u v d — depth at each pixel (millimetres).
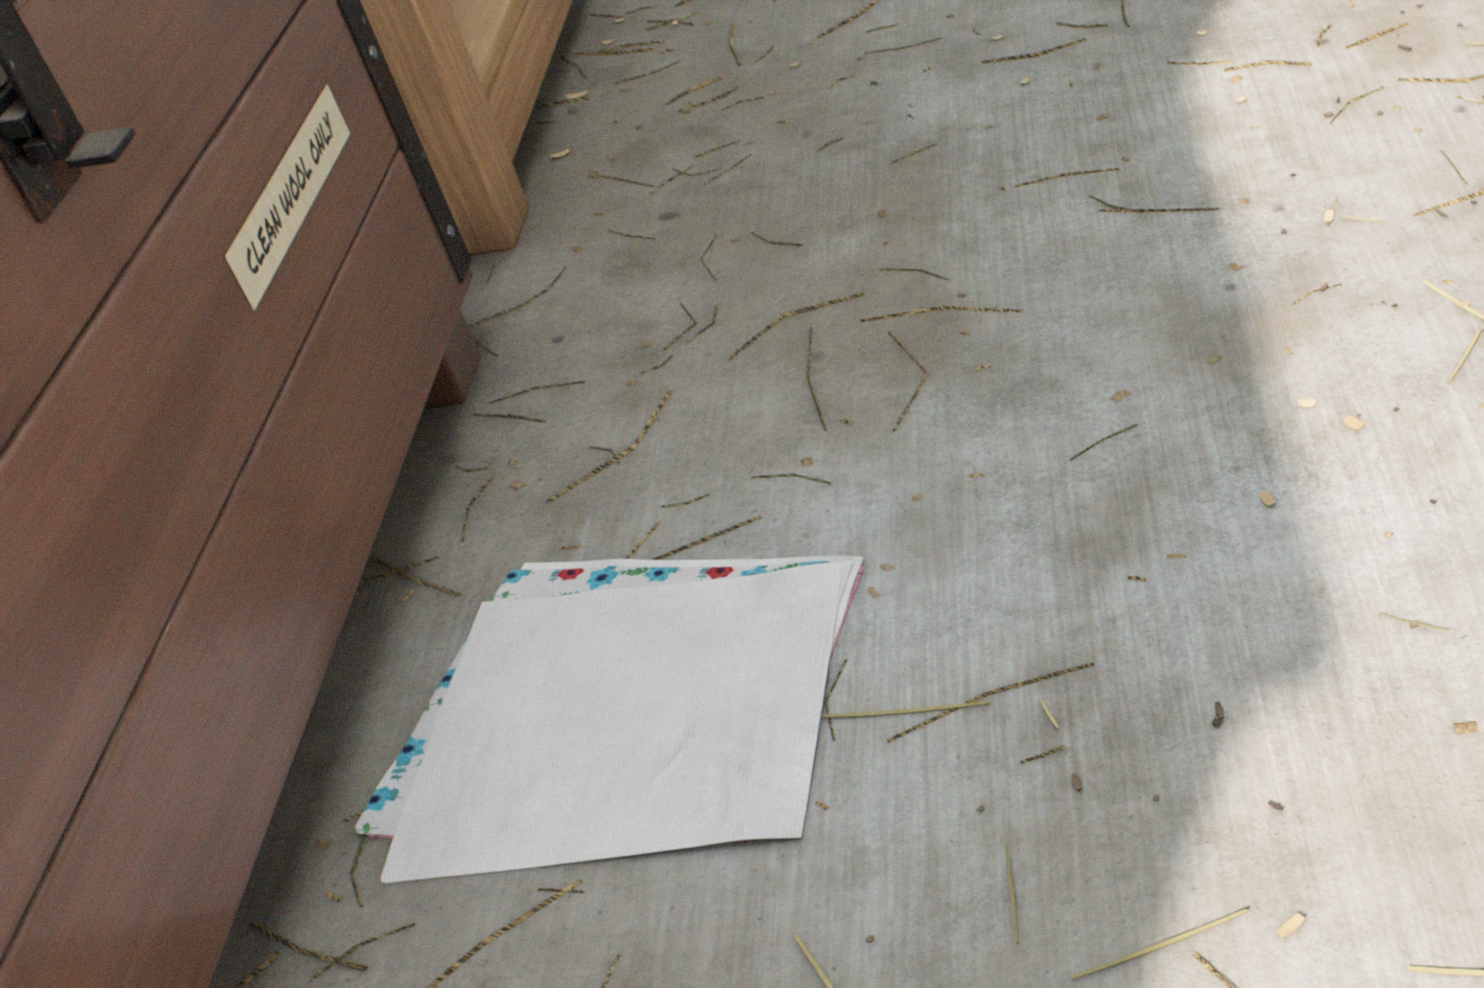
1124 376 1103
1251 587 940
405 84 1215
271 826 875
